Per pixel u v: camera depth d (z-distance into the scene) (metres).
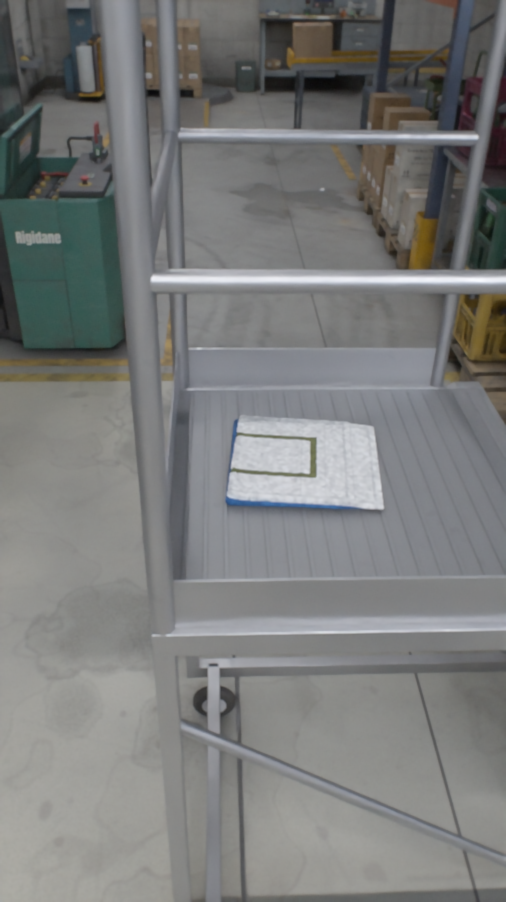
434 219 4.330
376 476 1.195
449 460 1.253
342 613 0.935
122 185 0.616
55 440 3.069
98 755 1.887
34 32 9.749
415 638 0.947
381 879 1.648
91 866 1.661
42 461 2.944
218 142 1.191
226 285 0.672
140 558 2.492
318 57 7.566
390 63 7.517
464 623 0.952
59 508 2.703
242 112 9.061
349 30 9.689
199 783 1.829
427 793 1.817
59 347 3.653
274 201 5.961
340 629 0.940
